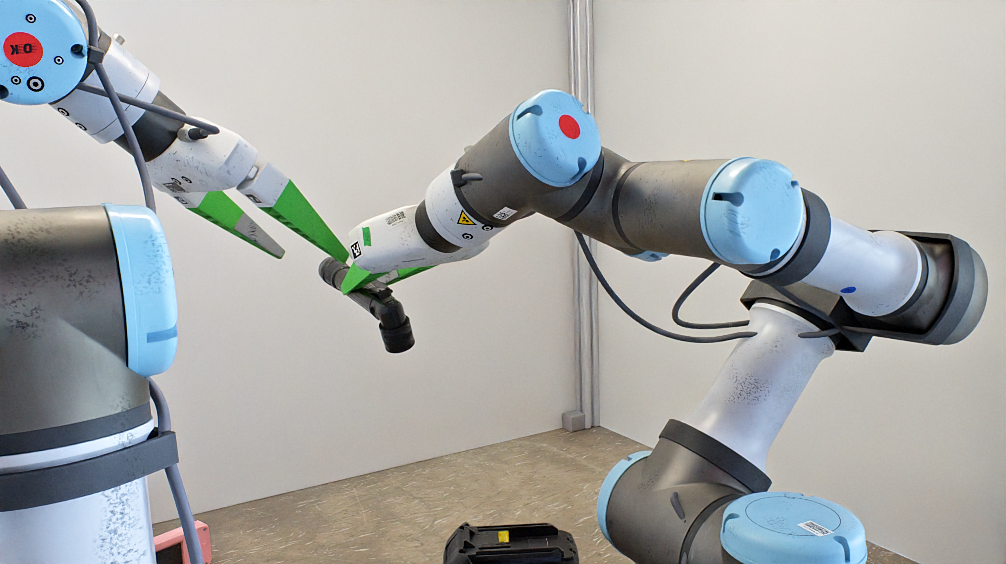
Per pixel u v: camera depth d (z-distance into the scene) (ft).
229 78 3.384
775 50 3.190
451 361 4.079
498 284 4.169
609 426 4.421
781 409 2.081
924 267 1.812
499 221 1.889
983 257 2.571
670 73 3.717
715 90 3.488
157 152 1.885
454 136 3.947
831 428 3.147
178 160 1.864
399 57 3.757
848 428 3.079
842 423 3.100
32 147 3.051
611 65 4.081
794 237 1.549
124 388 1.030
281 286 3.594
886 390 2.921
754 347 2.125
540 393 4.383
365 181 3.740
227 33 3.360
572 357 4.466
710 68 3.499
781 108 3.194
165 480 3.434
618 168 1.829
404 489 3.704
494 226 1.919
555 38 4.179
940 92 2.635
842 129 2.965
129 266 1.007
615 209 1.795
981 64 2.514
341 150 3.665
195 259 3.396
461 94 3.940
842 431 3.104
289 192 1.972
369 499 3.606
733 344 3.553
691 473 1.999
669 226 1.632
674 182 1.627
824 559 1.589
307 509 3.522
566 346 4.437
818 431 3.203
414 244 2.061
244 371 3.553
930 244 1.902
